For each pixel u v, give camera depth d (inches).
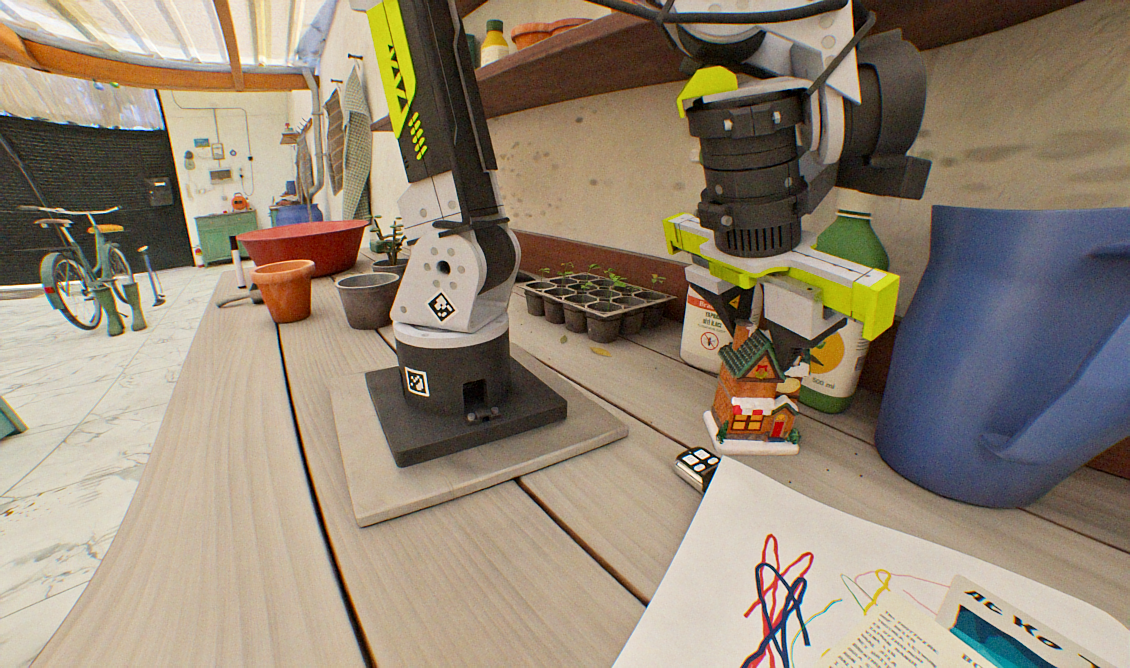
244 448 11.93
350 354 19.22
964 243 8.38
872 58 6.45
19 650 32.34
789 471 11.30
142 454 57.02
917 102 6.23
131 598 6.92
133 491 49.29
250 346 19.91
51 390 75.67
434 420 12.29
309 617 6.92
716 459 11.26
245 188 219.28
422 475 10.74
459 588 7.94
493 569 8.45
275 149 222.28
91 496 48.03
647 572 8.34
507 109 31.82
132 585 7.16
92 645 6.23
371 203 78.89
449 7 10.65
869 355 15.43
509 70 19.58
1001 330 7.84
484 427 12.01
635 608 7.49
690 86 7.78
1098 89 9.85
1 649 32.61
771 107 7.00
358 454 11.45
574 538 9.57
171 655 6.04
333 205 119.14
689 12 6.83
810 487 10.57
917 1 9.09
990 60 10.94
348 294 21.40
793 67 8.54
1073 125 10.13
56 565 38.97
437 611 7.37
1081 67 9.96
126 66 84.63
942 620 6.57
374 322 22.34
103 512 45.55
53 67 79.44
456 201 10.56
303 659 6.13
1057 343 7.29
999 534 8.40
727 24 6.82
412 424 12.05
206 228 202.45
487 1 33.16
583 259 29.49
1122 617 6.98
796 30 6.43
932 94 12.10
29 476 51.68
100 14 73.18
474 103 11.31
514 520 9.88
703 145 8.79
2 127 157.05
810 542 8.61
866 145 7.26
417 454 11.10
